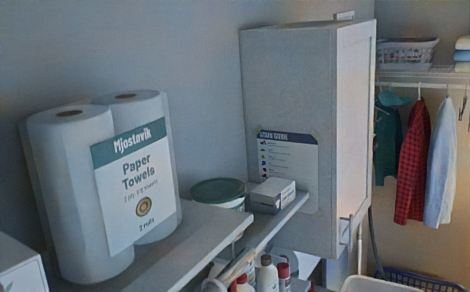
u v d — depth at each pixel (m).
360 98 1.513
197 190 1.122
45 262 0.779
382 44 2.555
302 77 1.287
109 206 0.688
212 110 1.272
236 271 0.861
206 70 1.225
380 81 2.914
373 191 3.182
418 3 2.655
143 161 0.750
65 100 0.827
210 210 0.935
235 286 1.115
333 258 1.430
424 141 2.462
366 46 1.514
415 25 2.701
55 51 0.798
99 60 0.889
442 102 2.534
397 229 3.178
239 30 1.360
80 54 0.847
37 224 0.801
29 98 0.762
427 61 2.679
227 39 1.305
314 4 1.888
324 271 2.135
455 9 2.566
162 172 0.801
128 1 0.942
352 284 1.881
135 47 0.974
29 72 0.757
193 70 1.172
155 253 0.783
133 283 0.702
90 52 0.867
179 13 1.097
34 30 0.757
